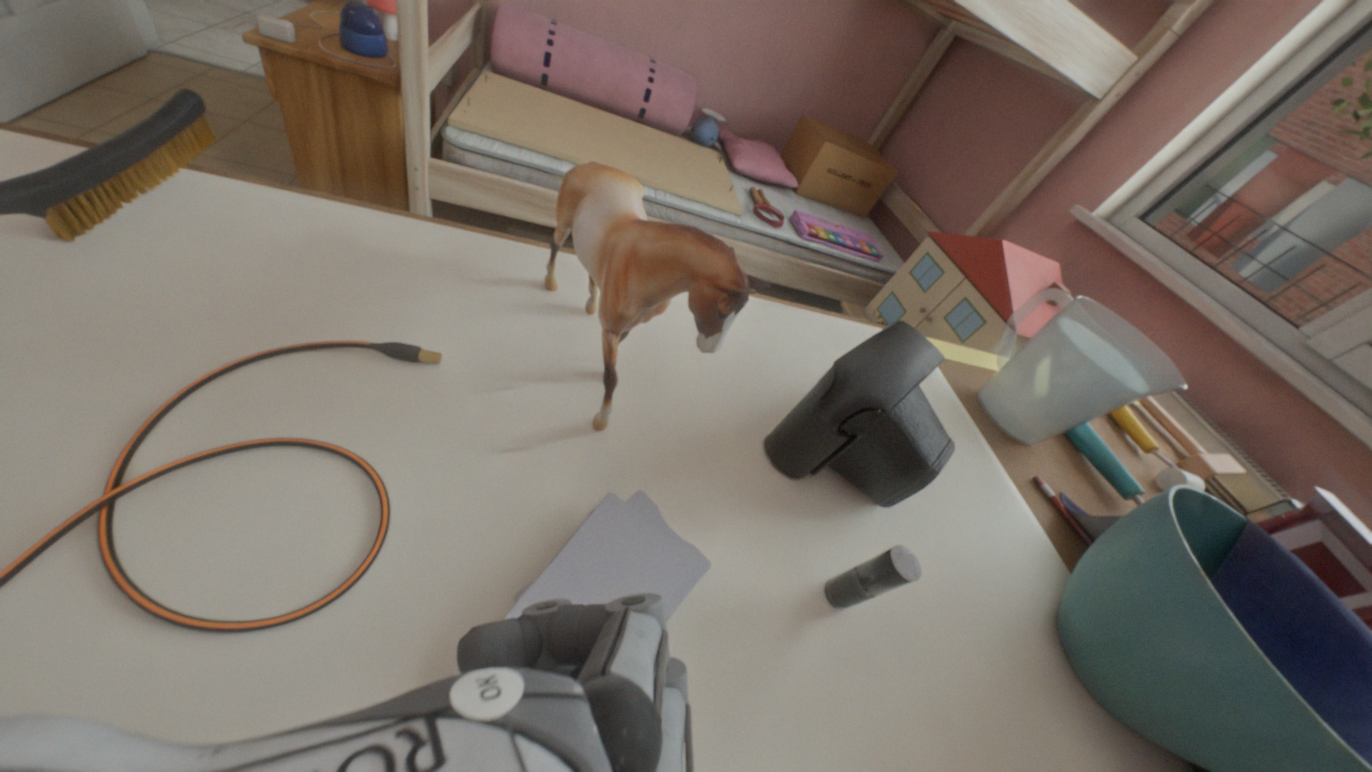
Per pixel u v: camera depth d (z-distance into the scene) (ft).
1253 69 3.376
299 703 0.530
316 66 3.607
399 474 0.757
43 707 0.448
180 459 0.634
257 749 0.165
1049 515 1.364
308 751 0.164
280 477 0.686
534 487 0.831
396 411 0.830
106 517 0.563
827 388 0.896
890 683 0.821
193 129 1.000
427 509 0.737
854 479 1.070
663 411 1.071
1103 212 4.386
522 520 0.783
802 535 0.976
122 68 5.074
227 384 0.747
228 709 0.503
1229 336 3.339
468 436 0.850
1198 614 0.720
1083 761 0.848
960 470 1.344
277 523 0.645
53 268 0.760
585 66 5.283
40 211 0.734
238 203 1.018
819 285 5.691
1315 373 3.047
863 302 6.014
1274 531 1.510
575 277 1.288
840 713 0.754
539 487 0.835
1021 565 1.164
